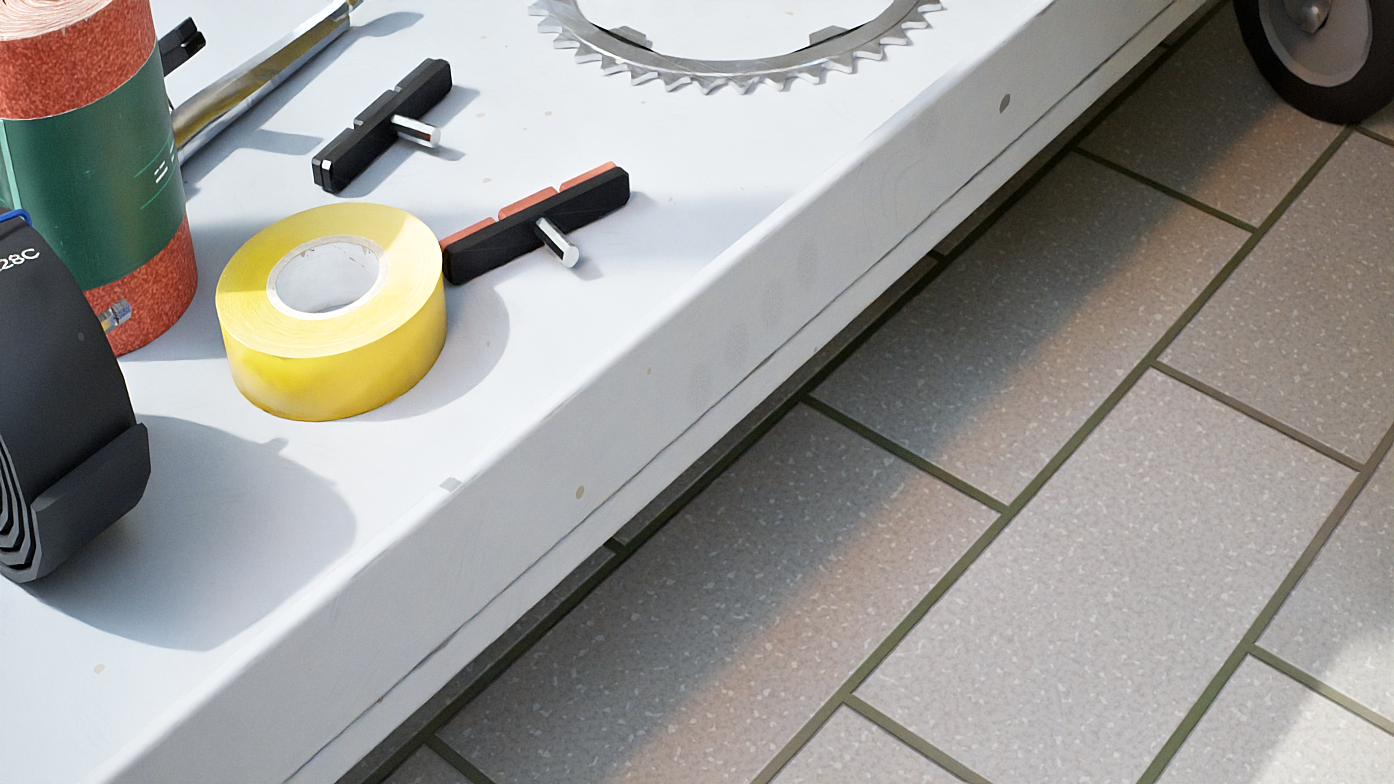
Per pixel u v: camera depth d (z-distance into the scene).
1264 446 0.755
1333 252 0.843
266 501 0.541
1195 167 0.896
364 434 0.559
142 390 0.580
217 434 0.563
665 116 0.669
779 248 0.558
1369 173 0.885
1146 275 0.839
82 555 0.529
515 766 0.665
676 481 0.764
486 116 0.677
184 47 0.648
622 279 0.604
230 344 0.567
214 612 0.510
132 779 0.426
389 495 0.540
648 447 0.538
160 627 0.507
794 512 0.747
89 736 0.481
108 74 0.554
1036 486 0.748
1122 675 0.676
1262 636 0.683
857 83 0.677
